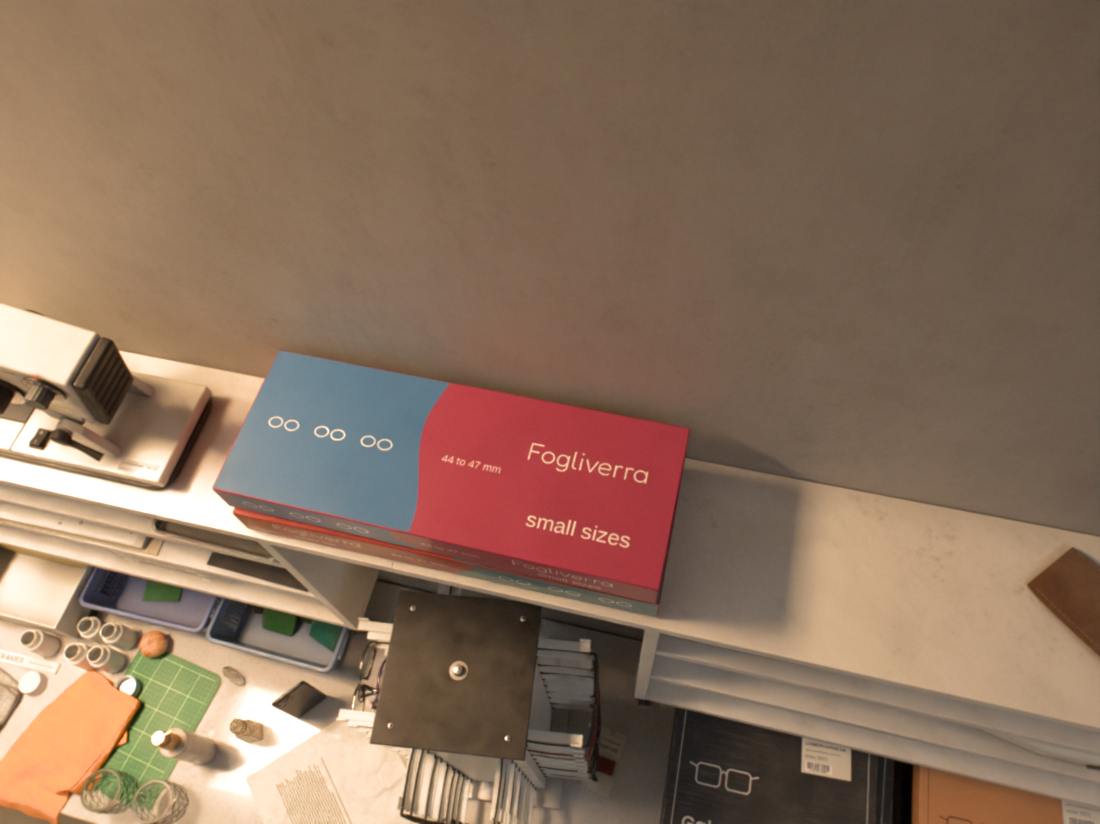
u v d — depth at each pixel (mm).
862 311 702
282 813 1702
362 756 1747
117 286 988
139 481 1027
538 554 849
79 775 1736
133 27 622
